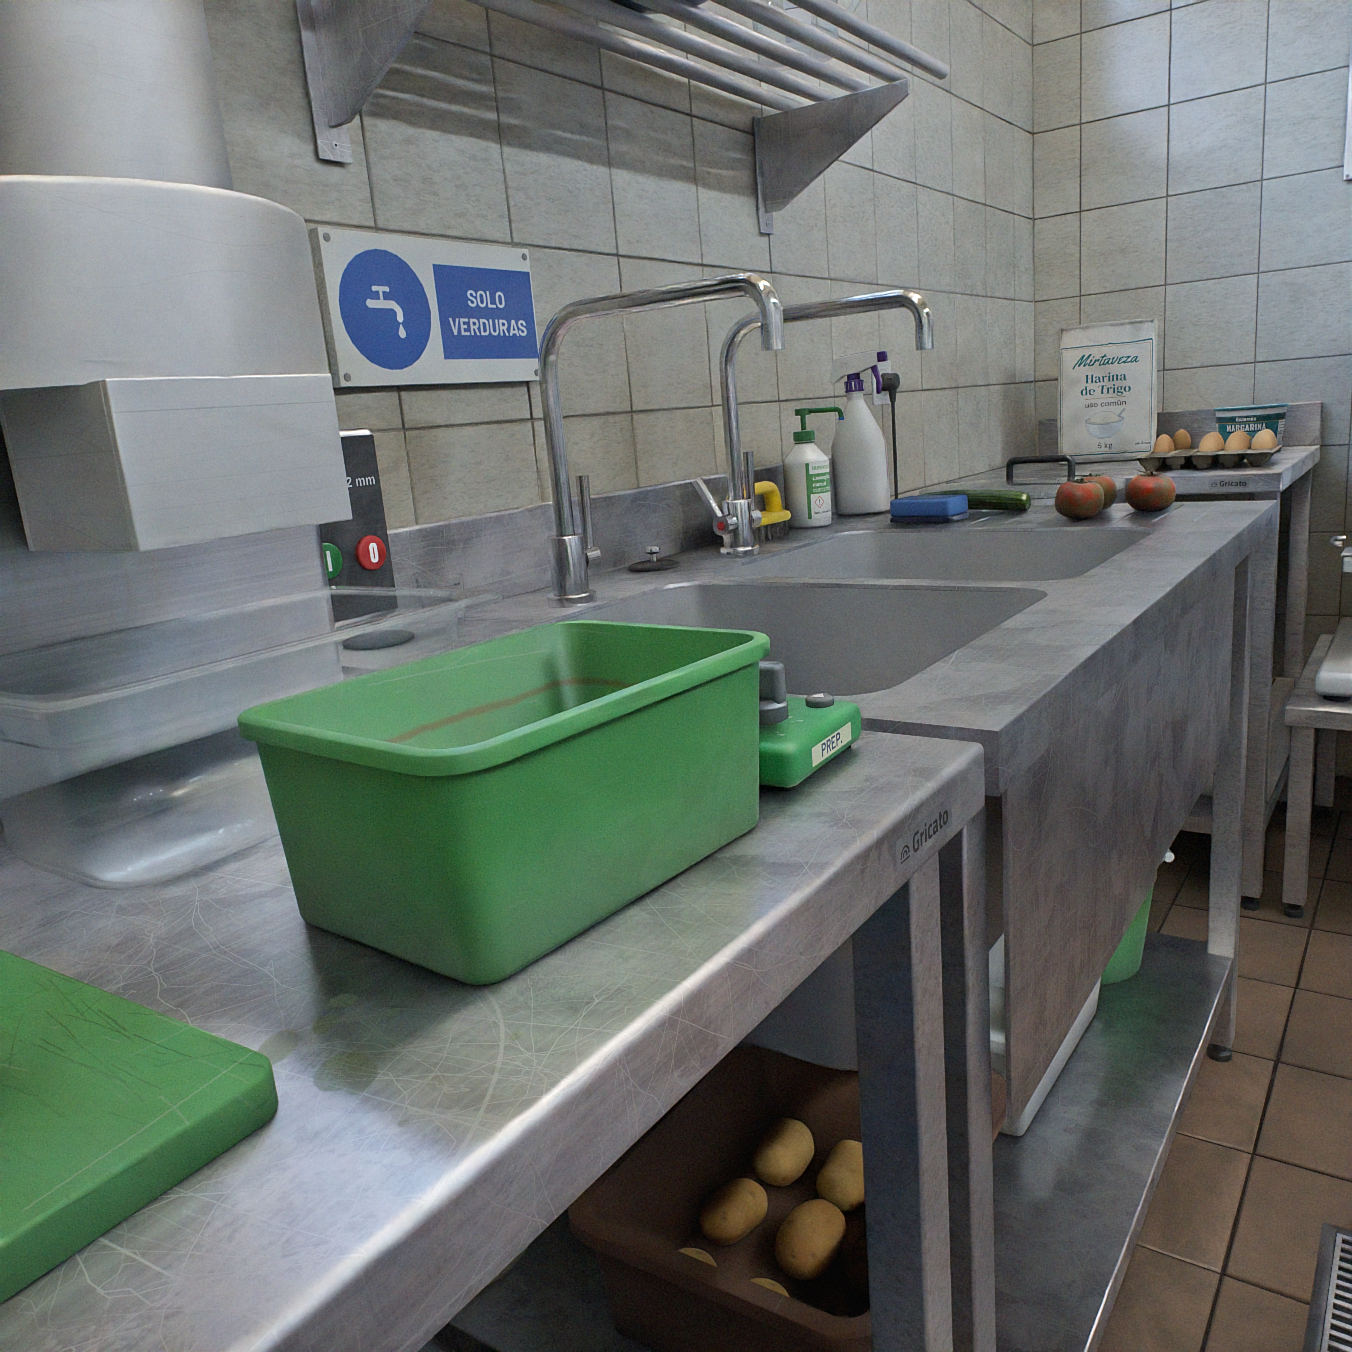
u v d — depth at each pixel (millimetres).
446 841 363
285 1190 285
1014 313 2724
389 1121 311
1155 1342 1256
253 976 403
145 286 487
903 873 517
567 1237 1234
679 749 445
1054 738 711
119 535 494
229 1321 244
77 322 475
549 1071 328
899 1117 635
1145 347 2452
